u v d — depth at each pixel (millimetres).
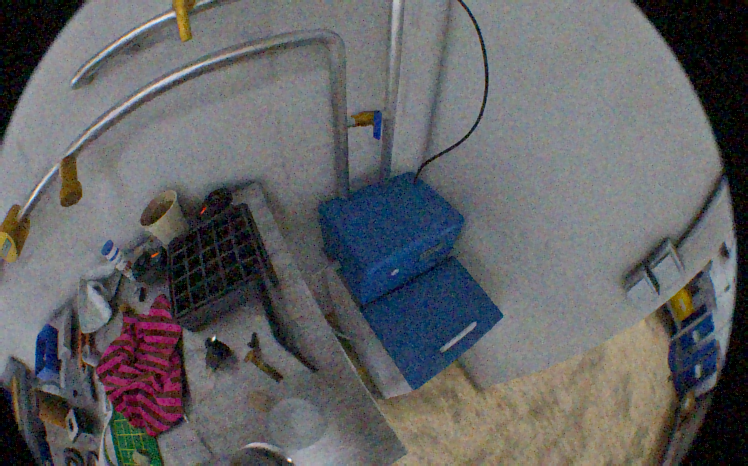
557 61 216
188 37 107
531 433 823
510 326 677
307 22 268
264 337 292
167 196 352
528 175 429
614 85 141
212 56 195
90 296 261
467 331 506
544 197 414
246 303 318
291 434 208
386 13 302
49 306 230
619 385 827
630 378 823
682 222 108
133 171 286
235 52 208
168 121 274
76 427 113
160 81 173
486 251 665
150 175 318
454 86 471
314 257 820
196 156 360
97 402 186
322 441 223
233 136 379
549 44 203
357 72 402
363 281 494
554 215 408
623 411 700
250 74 303
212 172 407
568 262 412
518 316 629
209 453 194
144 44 138
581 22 108
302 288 333
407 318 564
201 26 181
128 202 316
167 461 173
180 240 337
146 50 150
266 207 425
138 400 212
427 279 623
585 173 295
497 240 607
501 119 416
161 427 193
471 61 383
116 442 157
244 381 258
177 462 177
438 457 826
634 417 624
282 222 625
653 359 822
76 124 132
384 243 492
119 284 325
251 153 430
